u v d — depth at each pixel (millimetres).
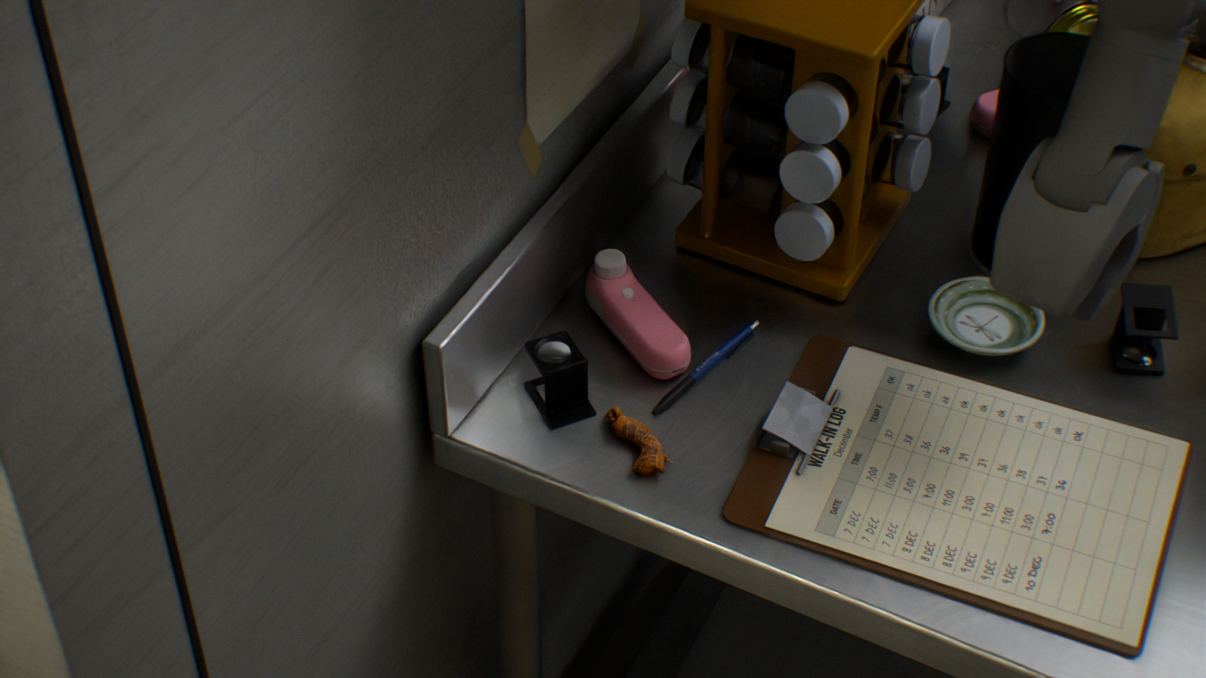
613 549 1988
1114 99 1244
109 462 1044
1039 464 1380
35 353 950
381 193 1234
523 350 1487
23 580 1034
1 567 1037
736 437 1410
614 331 1485
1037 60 1497
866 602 1287
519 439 1410
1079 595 1284
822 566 1312
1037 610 1274
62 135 912
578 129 1513
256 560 1243
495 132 1368
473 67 1299
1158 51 1232
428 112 1258
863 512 1344
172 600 1160
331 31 1109
